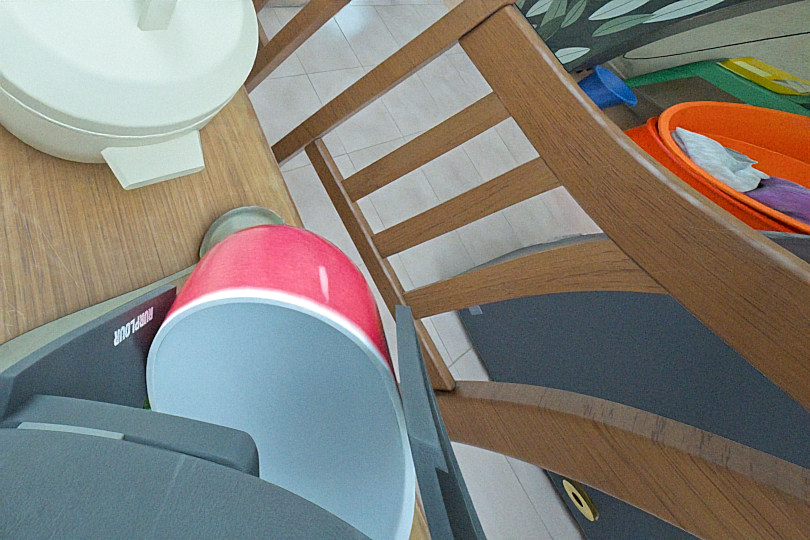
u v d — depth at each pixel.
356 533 0.068
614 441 0.477
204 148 0.414
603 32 2.262
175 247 0.351
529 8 2.539
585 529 1.169
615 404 0.495
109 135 0.287
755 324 0.423
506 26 0.509
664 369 1.030
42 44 0.271
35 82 0.267
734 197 1.992
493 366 1.243
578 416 0.491
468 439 0.562
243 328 0.185
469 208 0.550
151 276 0.331
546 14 2.467
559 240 1.462
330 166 0.700
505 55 0.513
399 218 1.457
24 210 0.318
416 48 0.582
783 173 2.187
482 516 1.094
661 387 1.038
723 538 0.457
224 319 0.184
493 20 0.520
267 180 0.425
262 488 0.071
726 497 0.449
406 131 1.726
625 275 0.457
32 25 0.275
